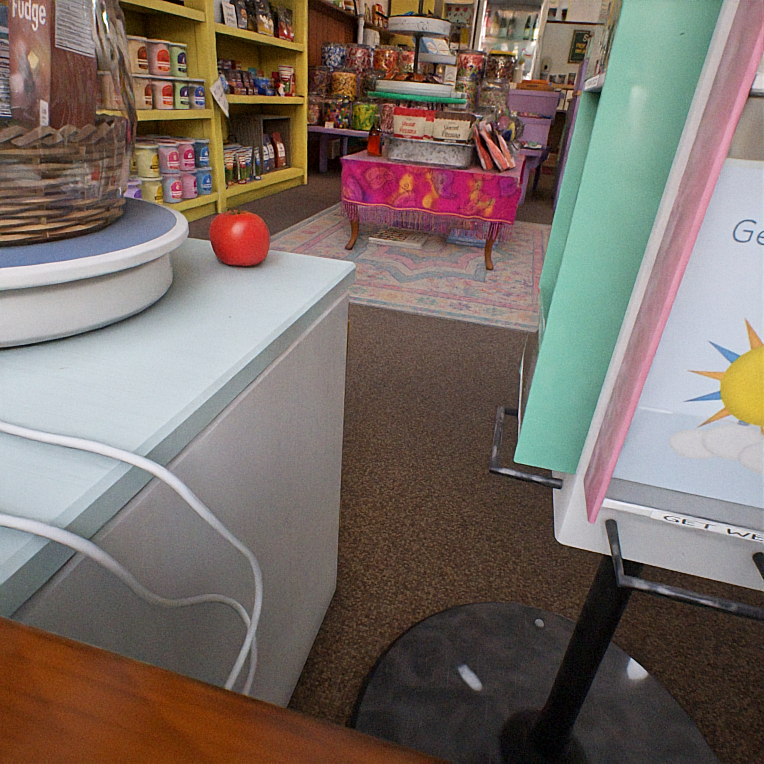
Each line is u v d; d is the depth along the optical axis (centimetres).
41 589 22.7
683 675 74.3
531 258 266.6
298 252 245.7
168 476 26.7
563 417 33.1
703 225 24.3
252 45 372.5
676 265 23.6
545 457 34.7
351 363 151.4
